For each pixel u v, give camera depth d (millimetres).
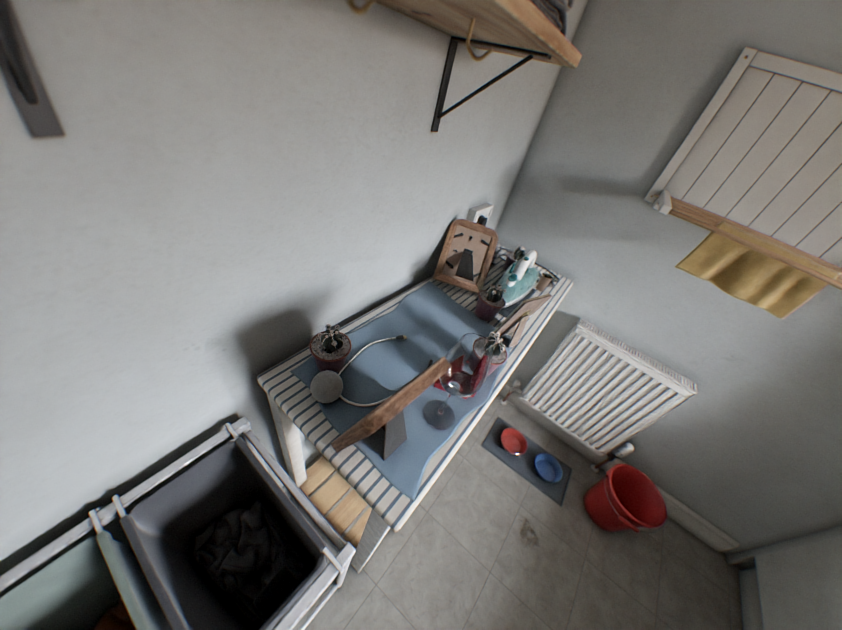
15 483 355
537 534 1253
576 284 1250
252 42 311
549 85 965
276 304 569
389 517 458
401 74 491
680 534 1353
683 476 1296
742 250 667
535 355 1539
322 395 545
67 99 230
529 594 1084
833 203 695
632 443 1395
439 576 1081
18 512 375
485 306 853
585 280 1219
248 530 666
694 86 780
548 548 1218
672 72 795
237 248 441
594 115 961
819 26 585
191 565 611
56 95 223
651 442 1330
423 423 593
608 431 1361
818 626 831
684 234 947
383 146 555
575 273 1233
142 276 358
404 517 462
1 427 313
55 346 320
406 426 581
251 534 657
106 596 529
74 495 436
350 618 946
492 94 736
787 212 762
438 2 317
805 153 692
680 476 1305
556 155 1087
